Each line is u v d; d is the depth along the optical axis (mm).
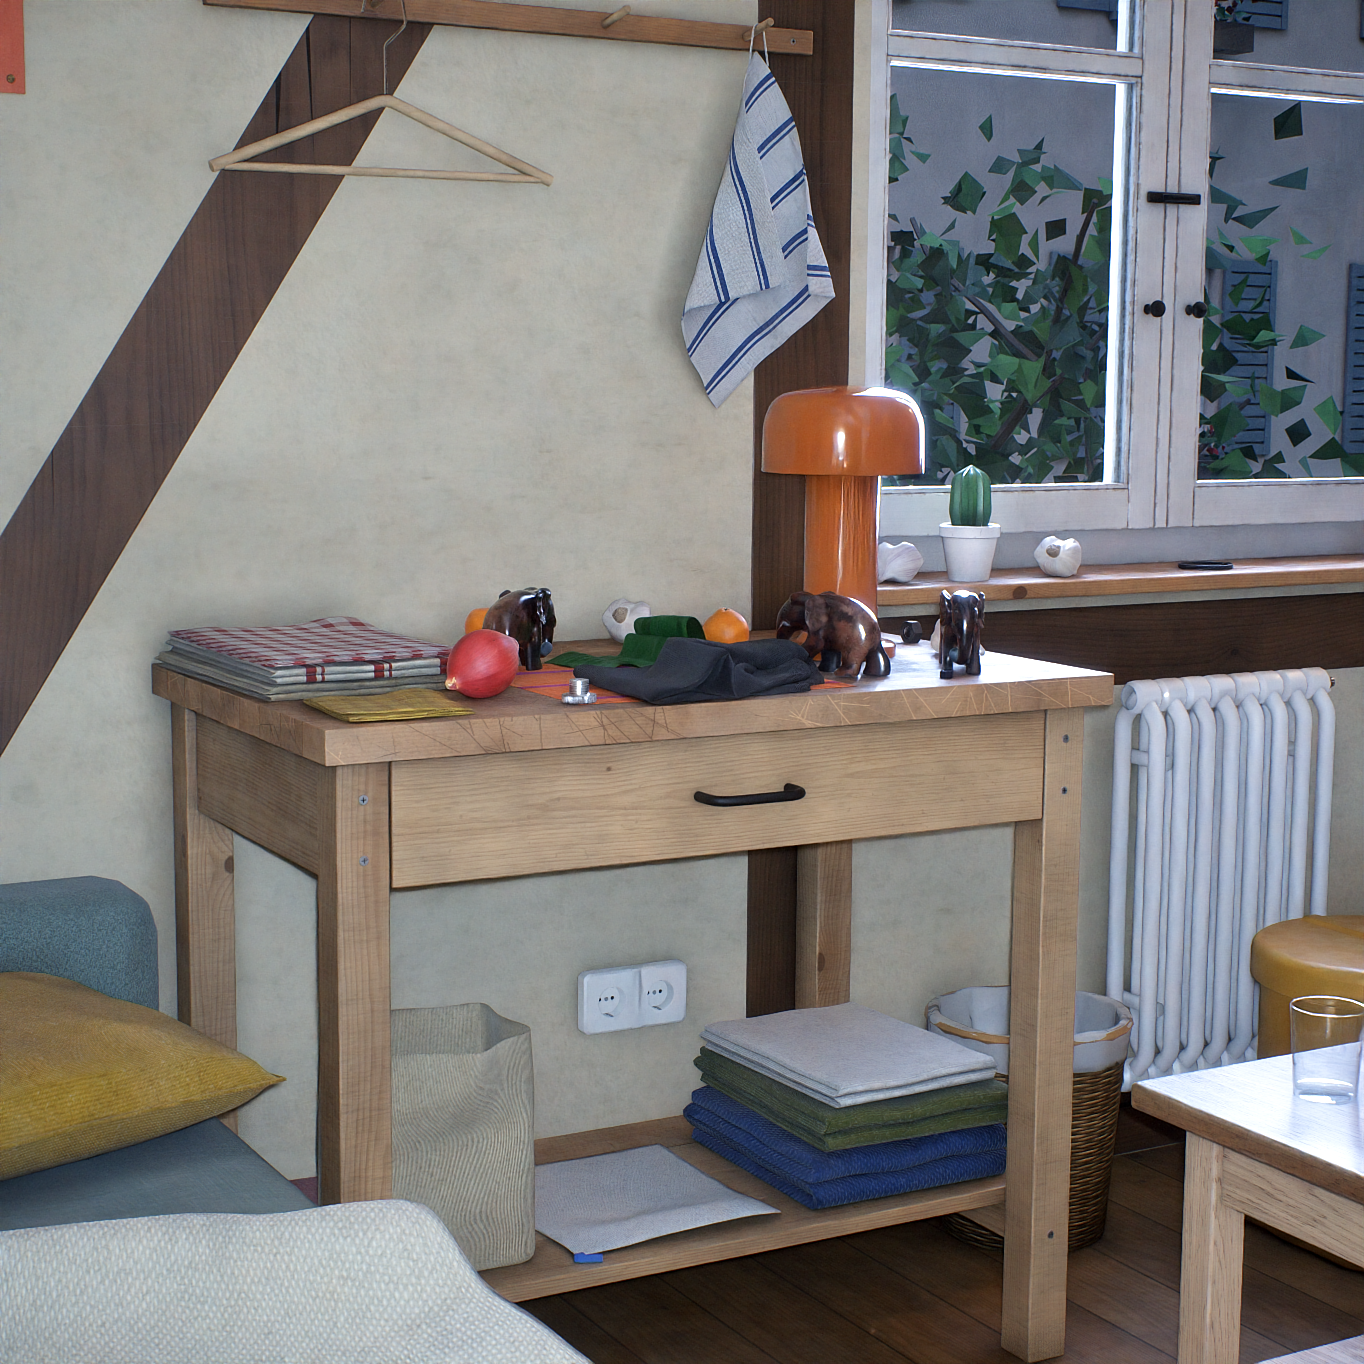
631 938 3059
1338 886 3676
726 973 3138
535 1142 2942
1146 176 3442
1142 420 3493
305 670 2411
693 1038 3125
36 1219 1990
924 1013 3186
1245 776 3479
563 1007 3022
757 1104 2839
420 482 2838
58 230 2591
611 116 2903
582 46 2873
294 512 2764
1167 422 3517
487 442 2874
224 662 2516
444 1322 1630
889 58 3205
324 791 2286
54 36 2564
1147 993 3342
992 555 3238
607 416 2951
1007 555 3451
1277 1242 3171
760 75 2955
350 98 2736
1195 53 3459
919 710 2553
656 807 2434
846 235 3089
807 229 2958
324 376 2762
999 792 2651
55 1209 2014
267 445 2738
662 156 2944
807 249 3008
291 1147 2860
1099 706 3396
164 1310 1670
